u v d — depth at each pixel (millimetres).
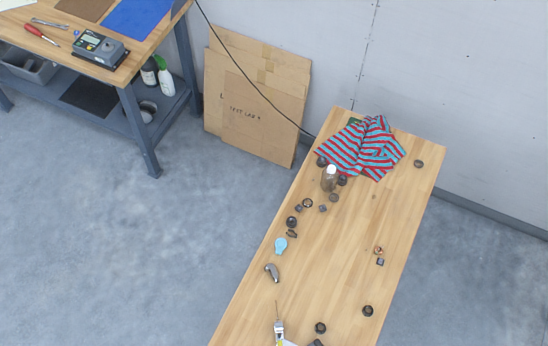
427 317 2601
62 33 2291
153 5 2385
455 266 2739
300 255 1799
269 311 1700
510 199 2665
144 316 2573
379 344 2531
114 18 2338
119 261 2712
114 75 2179
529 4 1761
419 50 2133
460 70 2124
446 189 2841
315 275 1764
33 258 2710
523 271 2733
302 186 1934
